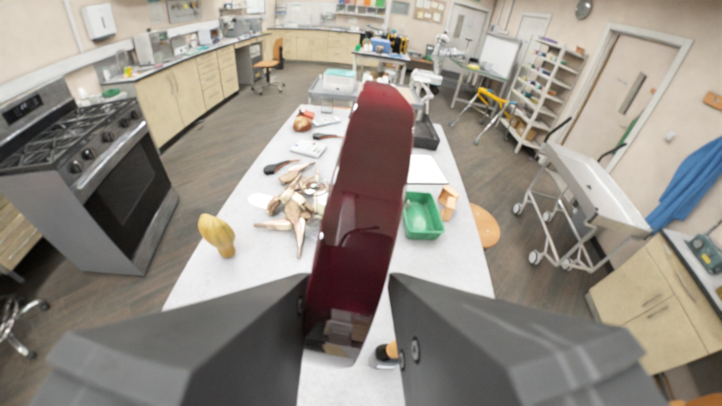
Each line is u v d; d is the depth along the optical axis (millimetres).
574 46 2202
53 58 1059
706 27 671
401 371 75
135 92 1691
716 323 477
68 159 686
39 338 741
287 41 5097
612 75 1884
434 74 4427
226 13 3301
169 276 1299
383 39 3191
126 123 1050
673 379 784
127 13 1612
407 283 81
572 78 2314
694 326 581
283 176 866
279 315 57
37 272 1010
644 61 1627
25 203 672
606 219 1028
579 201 1206
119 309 1056
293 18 5139
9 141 584
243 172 2140
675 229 1064
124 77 1698
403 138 87
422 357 54
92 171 837
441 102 4268
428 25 4990
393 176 81
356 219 78
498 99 2815
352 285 79
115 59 1692
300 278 91
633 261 1067
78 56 1255
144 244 1278
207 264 596
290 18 5139
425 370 51
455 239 766
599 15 1705
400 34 5237
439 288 70
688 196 929
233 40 3152
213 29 2782
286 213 693
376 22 5100
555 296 1476
